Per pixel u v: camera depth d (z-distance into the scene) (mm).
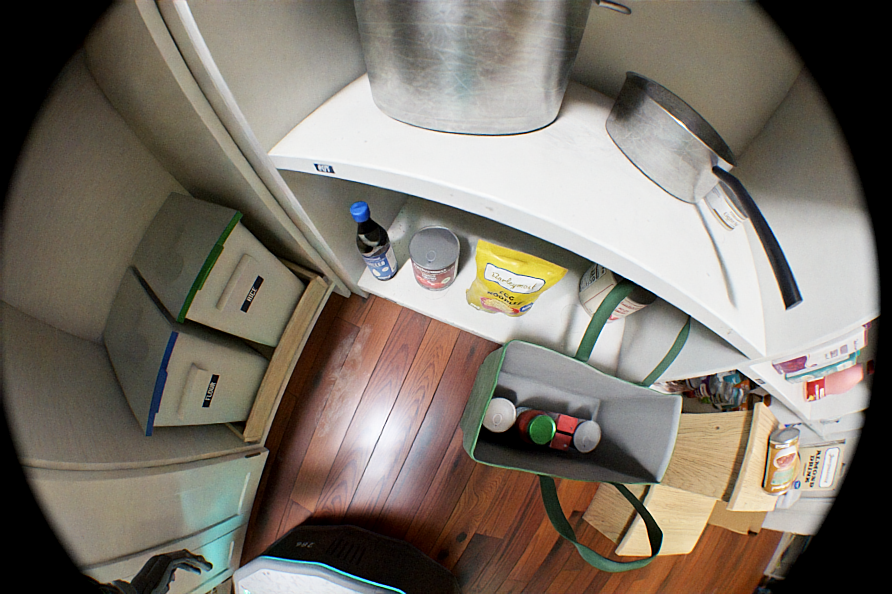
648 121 153
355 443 569
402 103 191
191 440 284
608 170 199
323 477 535
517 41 113
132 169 211
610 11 129
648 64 175
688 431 317
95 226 165
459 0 84
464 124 196
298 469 539
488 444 457
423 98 177
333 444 567
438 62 139
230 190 300
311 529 414
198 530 218
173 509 173
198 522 225
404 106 194
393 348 648
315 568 258
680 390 420
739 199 103
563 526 181
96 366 173
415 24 109
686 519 255
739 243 177
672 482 281
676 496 289
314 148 214
